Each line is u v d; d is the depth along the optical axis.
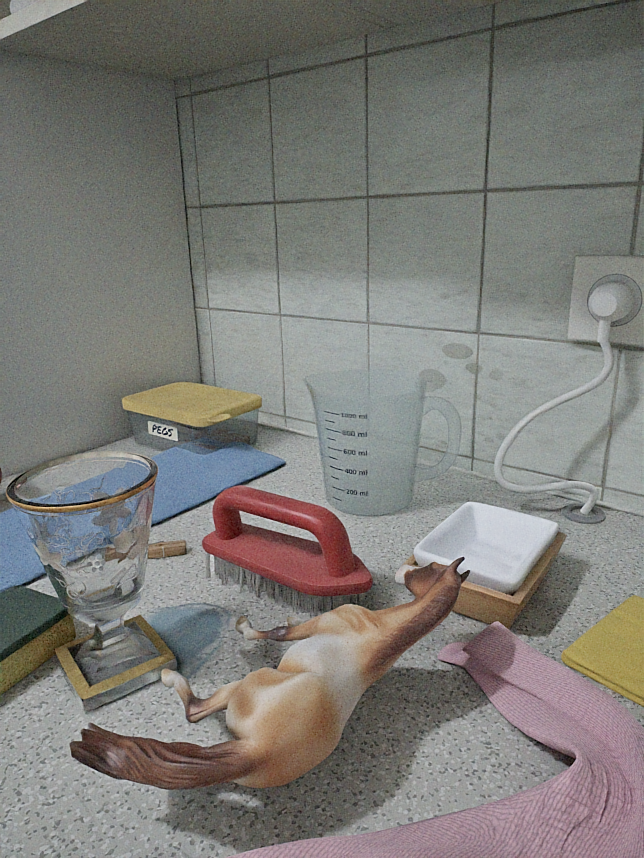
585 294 0.611
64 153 0.784
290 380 0.909
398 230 0.734
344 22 0.648
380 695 0.410
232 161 0.866
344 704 0.332
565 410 0.667
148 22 0.627
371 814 0.327
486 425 0.730
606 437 0.647
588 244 0.608
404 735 0.377
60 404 0.841
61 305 0.817
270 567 0.500
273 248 0.862
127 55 0.746
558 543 0.520
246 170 0.854
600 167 0.583
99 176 0.826
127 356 0.911
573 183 0.601
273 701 0.309
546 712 0.369
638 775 0.311
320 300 0.835
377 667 0.357
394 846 0.294
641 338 0.589
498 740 0.371
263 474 0.778
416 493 0.711
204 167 0.902
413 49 0.663
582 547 0.585
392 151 0.711
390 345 0.785
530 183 0.626
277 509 0.499
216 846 0.312
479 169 0.655
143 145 0.869
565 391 0.661
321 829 0.320
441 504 0.682
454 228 0.690
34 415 0.815
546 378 0.670
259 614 0.499
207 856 0.307
